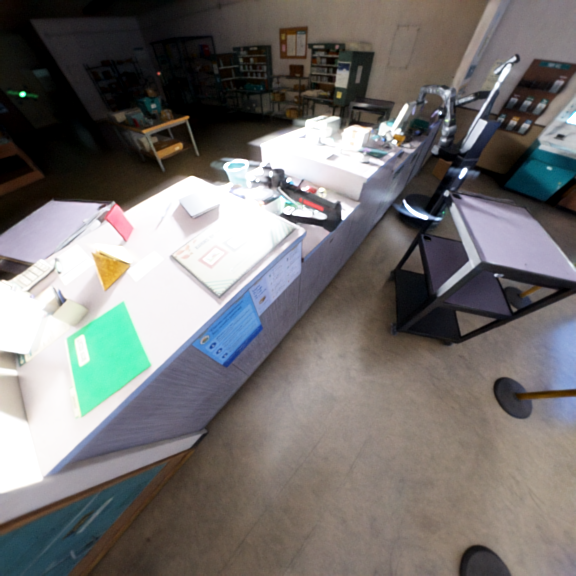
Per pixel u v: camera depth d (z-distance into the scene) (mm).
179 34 5710
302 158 1304
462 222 946
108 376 486
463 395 1349
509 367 1446
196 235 820
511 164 3249
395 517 974
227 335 786
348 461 1154
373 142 1493
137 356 522
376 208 1904
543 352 1502
